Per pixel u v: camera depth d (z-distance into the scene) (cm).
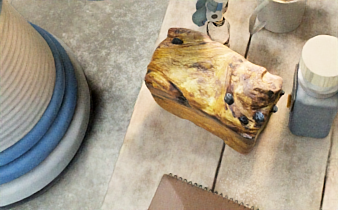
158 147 100.7
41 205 184.9
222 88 89.6
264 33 110.8
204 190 95.1
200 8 96.8
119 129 196.2
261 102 89.3
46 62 176.4
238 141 94.1
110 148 193.0
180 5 115.3
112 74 207.0
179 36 96.8
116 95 202.7
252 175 97.1
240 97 89.3
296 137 99.9
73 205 184.2
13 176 173.2
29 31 172.1
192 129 101.9
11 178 173.6
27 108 167.1
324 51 86.1
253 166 97.8
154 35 214.0
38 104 171.6
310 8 112.9
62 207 184.1
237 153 99.2
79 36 216.1
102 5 222.5
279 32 109.9
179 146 100.5
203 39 96.0
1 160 168.8
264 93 89.2
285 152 98.7
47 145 175.4
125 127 196.4
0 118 161.3
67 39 215.8
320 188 95.2
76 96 186.8
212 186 96.7
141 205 95.8
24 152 172.1
